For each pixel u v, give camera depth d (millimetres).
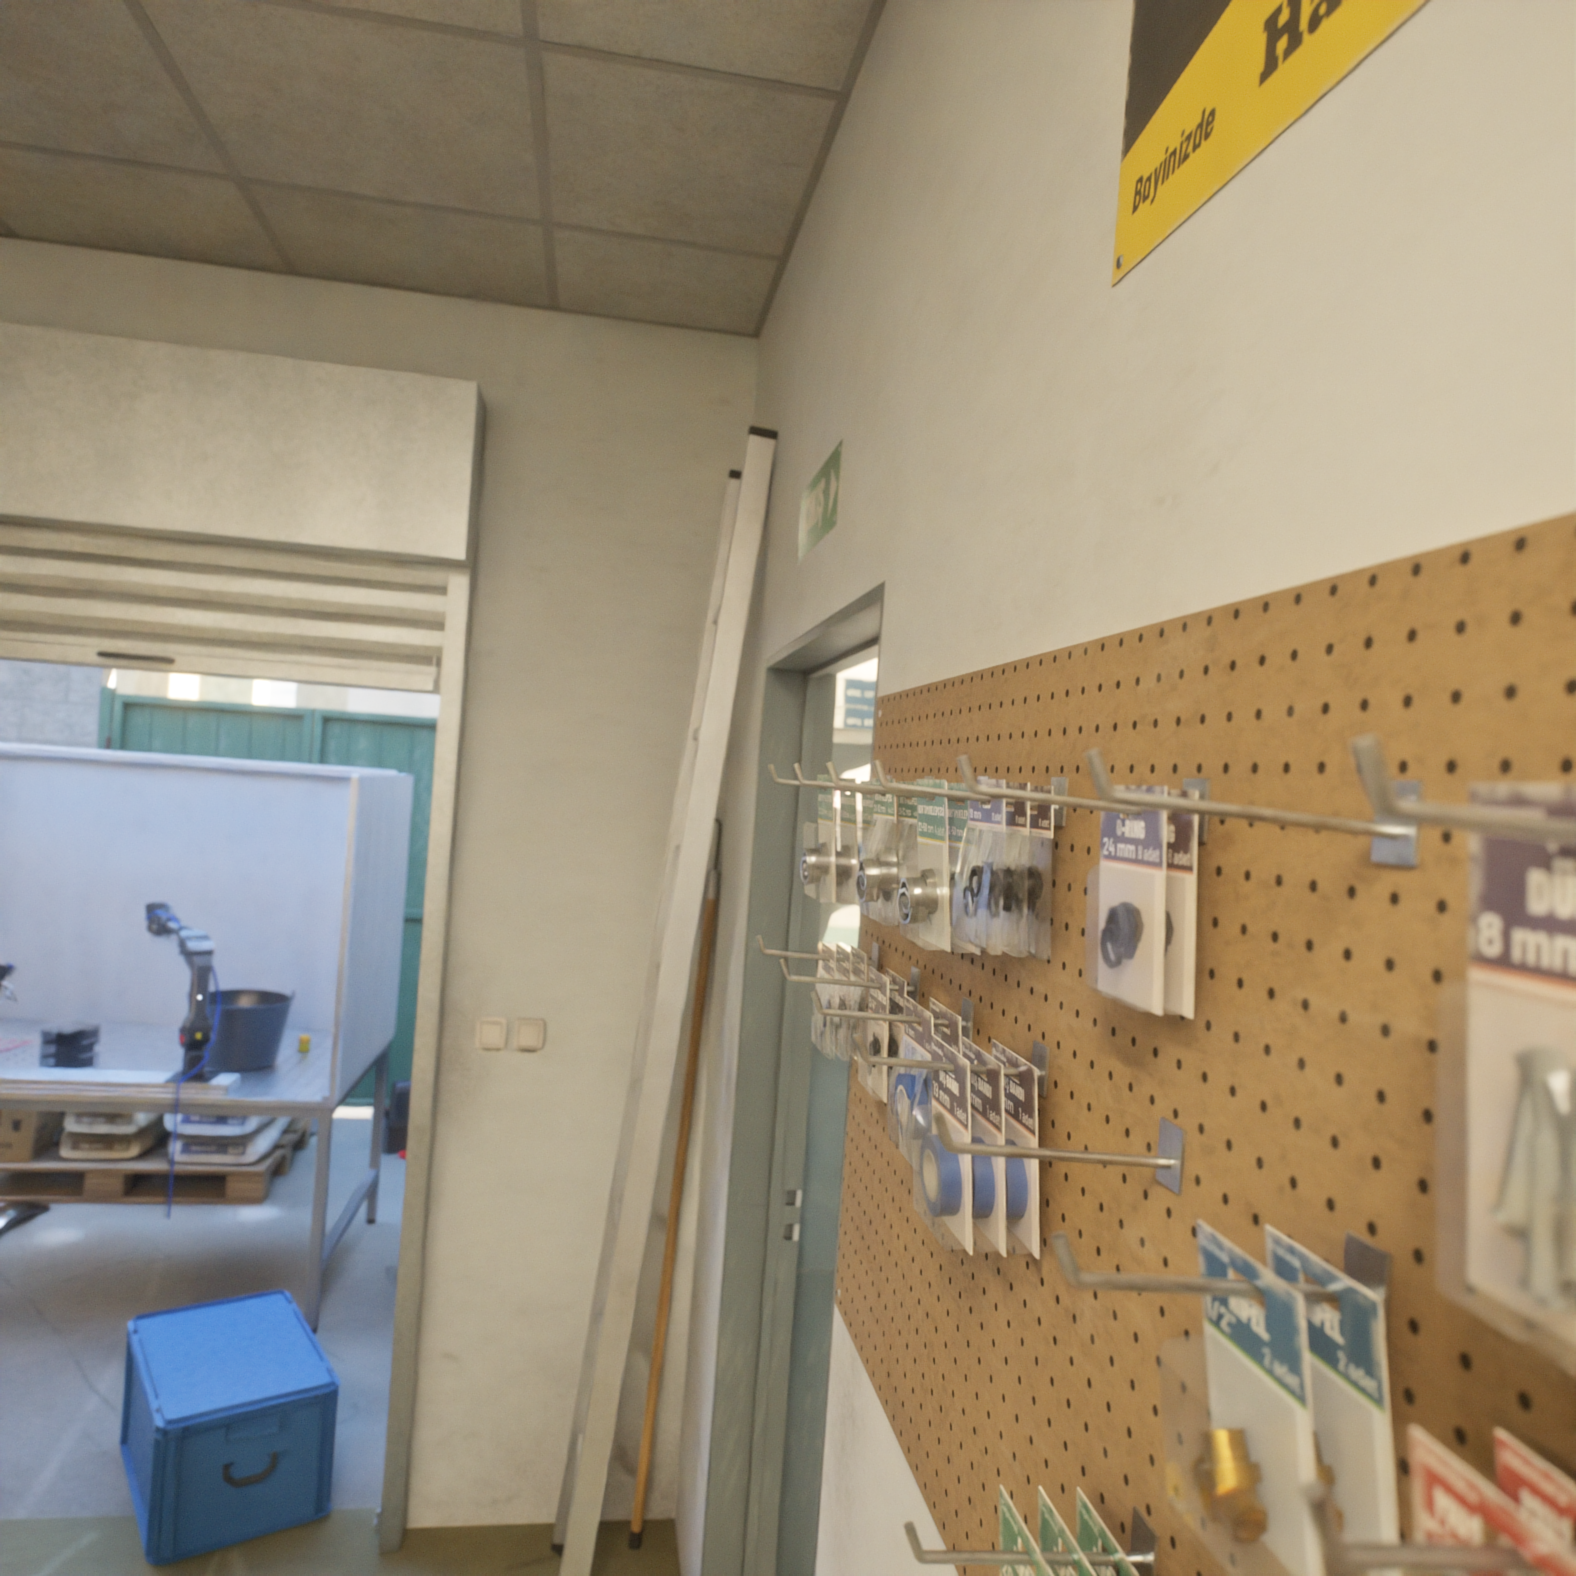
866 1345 1152
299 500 2546
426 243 2519
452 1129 2801
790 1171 2379
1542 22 434
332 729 5923
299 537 2547
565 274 2626
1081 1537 624
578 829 2846
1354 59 545
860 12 1672
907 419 1348
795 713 2376
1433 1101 418
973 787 574
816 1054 2541
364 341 2757
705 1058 2900
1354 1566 273
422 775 5997
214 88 1980
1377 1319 408
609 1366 2381
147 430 2495
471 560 2731
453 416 2599
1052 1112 748
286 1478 2750
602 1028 2858
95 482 2478
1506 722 397
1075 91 898
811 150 2043
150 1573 2574
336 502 2559
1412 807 275
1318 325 561
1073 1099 718
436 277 2692
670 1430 2891
